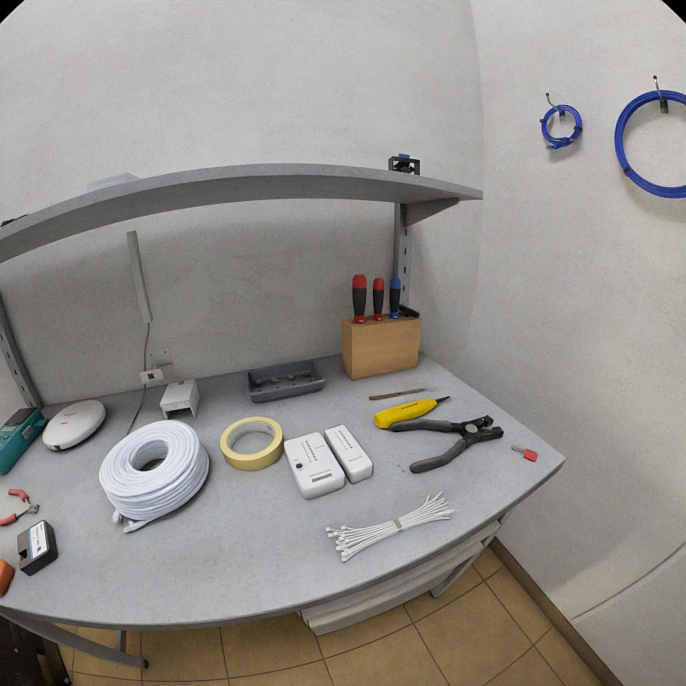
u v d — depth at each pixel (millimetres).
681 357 262
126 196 236
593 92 248
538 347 627
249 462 351
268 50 338
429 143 559
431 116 523
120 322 487
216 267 530
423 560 246
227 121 397
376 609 493
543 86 347
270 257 565
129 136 330
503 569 743
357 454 360
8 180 221
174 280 504
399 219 599
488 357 820
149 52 244
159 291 500
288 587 212
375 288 551
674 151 161
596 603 365
